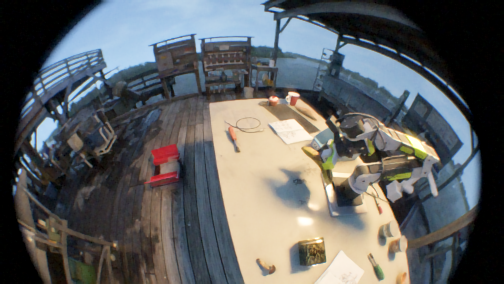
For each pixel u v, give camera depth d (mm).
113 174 1487
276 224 414
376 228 373
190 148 1796
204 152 1787
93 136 1271
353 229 386
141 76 3852
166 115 2425
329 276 280
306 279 297
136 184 1416
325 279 276
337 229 393
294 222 417
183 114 2399
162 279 812
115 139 1854
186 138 1929
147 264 875
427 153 131
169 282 807
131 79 3703
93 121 1308
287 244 373
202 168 1592
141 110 2765
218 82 2537
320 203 457
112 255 813
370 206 438
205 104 2646
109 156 1723
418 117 889
